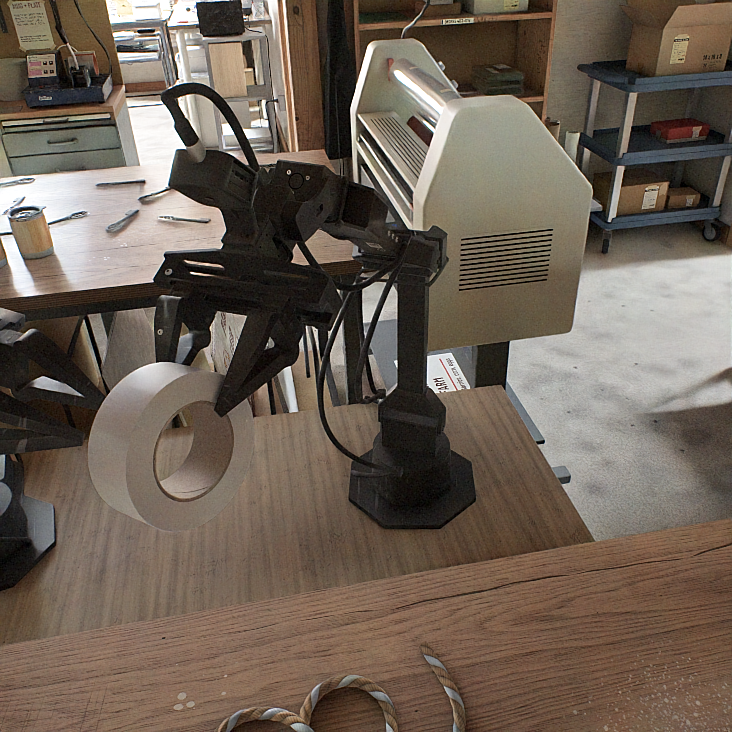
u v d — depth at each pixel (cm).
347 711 65.7
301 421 129.0
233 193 45.9
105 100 308.8
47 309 154.6
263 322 47.7
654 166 396.1
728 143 339.3
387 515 106.8
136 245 168.1
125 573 100.3
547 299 168.5
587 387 261.8
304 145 339.5
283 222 53.2
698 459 225.8
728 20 314.8
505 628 72.7
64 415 207.6
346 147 321.5
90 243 170.2
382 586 77.8
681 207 365.8
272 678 68.8
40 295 147.6
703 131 352.3
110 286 149.5
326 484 114.4
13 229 159.3
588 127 361.4
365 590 77.4
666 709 64.7
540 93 322.9
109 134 306.8
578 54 354.1
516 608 74.7
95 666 70.7
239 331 306.9
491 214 153.6
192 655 71.3
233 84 486.7
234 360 48.0
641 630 71.9
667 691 66.2
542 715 64.7
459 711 64.2
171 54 729.7
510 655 70.0
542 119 325.7
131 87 748.6
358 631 73.0
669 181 393.1
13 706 67.3
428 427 104.1
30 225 158.7
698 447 230.8
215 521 108.3
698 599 74.8
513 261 160.9
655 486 216.1
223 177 44.9
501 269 161.5
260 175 53.4
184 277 53.5
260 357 50.6
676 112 380.9
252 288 50.9
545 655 69.9
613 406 251.3
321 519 107.8
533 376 269.2
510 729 63.7
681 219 357.6
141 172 217.3
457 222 153.1
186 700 67.2
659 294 321.7
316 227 56.0
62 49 324.0
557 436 238.2
